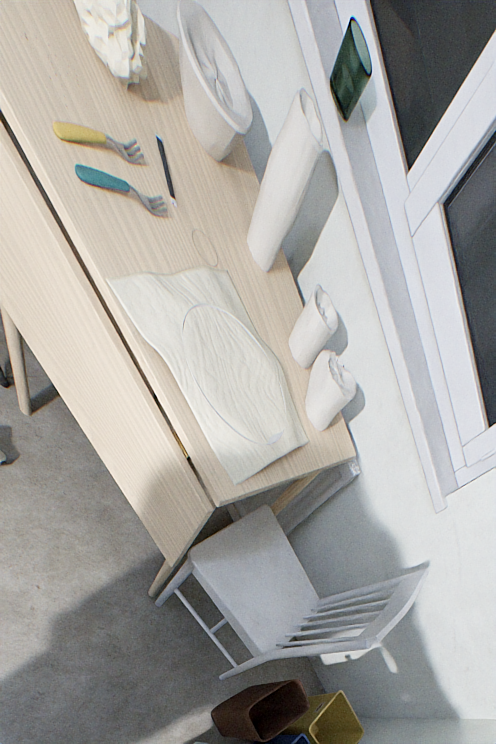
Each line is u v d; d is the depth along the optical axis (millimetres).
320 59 565
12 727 940
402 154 649
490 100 543
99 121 476
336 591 1320
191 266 568
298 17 552
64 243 465
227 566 916
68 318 535
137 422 580
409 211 668
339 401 706
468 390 772
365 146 649
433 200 640
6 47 408
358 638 731
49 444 1013
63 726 1020
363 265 684
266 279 680
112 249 484
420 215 662
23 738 955
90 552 1080
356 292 734
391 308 701
